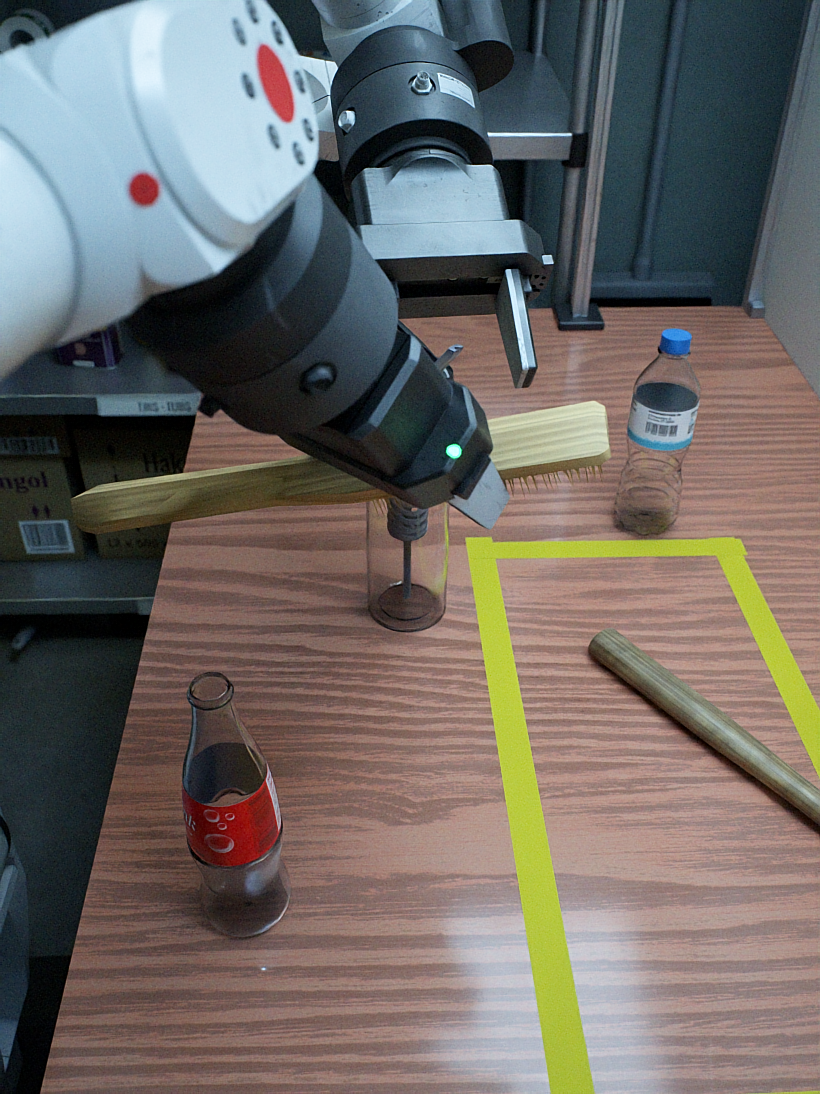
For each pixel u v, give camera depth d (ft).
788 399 4.127
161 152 0.849
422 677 2.897
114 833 2.479
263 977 2.197
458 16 2.020
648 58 5.734
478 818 2.523
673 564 3.301
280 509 3.514
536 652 2.980
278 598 3.154
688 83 5.819
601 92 4.043
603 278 6.266
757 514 3.517
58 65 0.811
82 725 5.941
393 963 2.225
